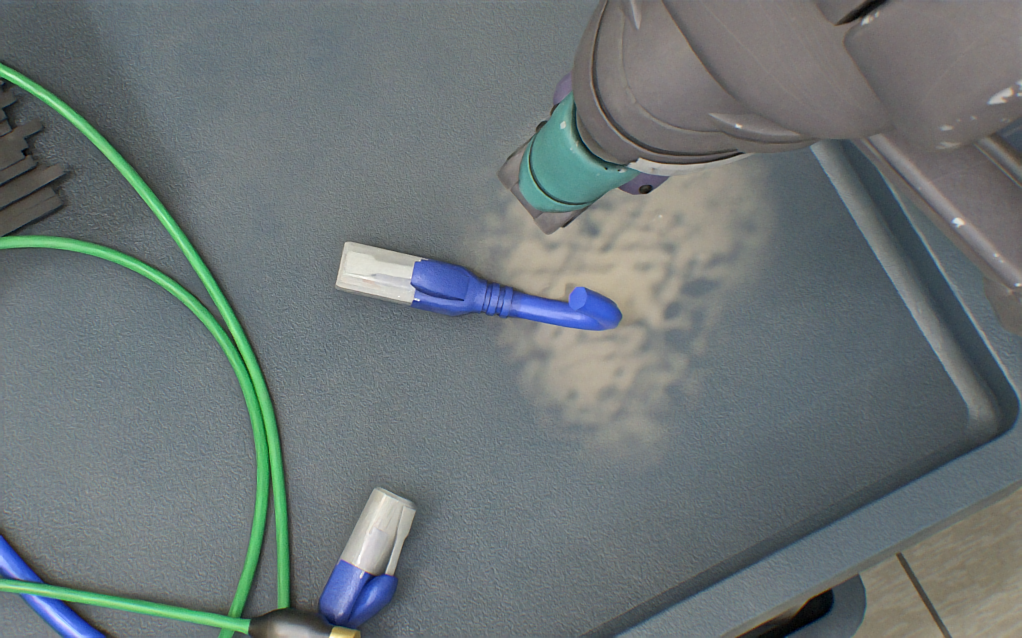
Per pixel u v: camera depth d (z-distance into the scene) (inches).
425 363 25.29
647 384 25.14
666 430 25.00
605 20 13.64
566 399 25.13
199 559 24.80
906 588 56.59
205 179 25.96
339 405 25.20
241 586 24.50
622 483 24.86
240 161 26.01
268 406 25.09
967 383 24.98
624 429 25.02
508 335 25.35
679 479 24.85
